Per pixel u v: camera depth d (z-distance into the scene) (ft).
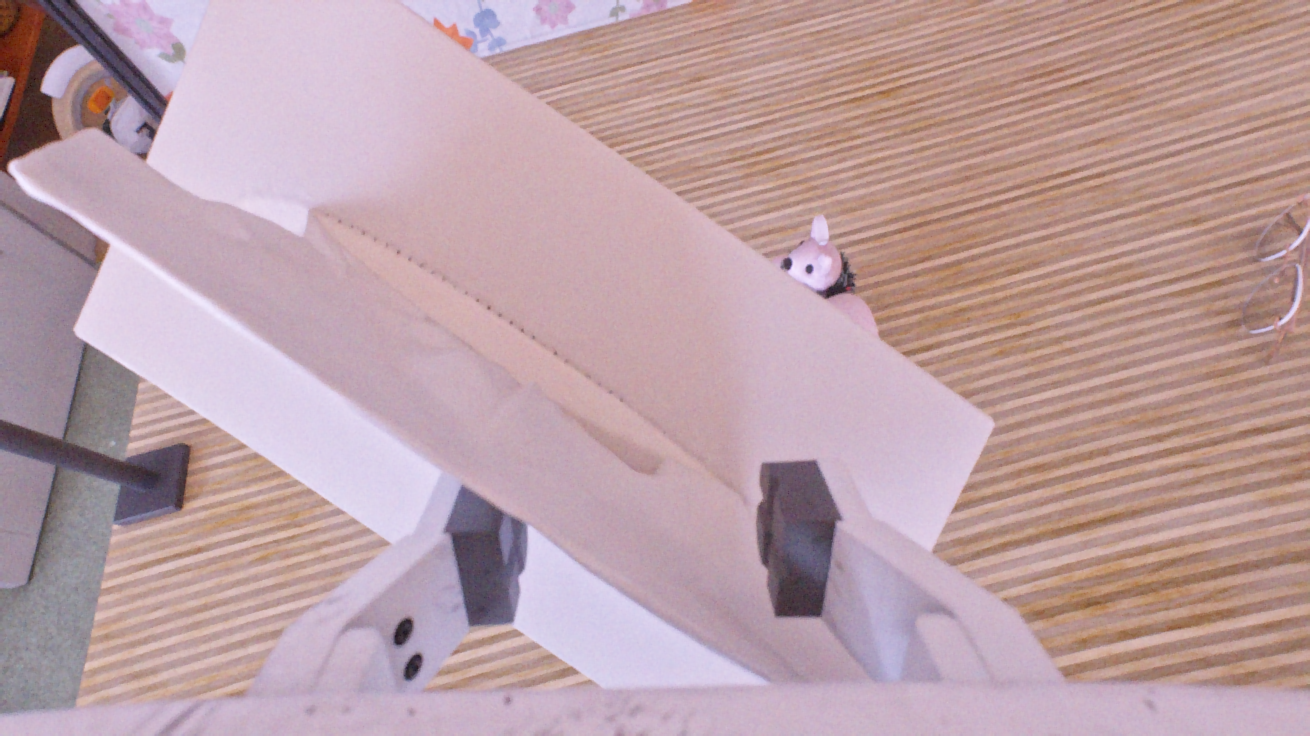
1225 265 1.820
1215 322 1.755
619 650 0.505
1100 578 1.524
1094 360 1.742
